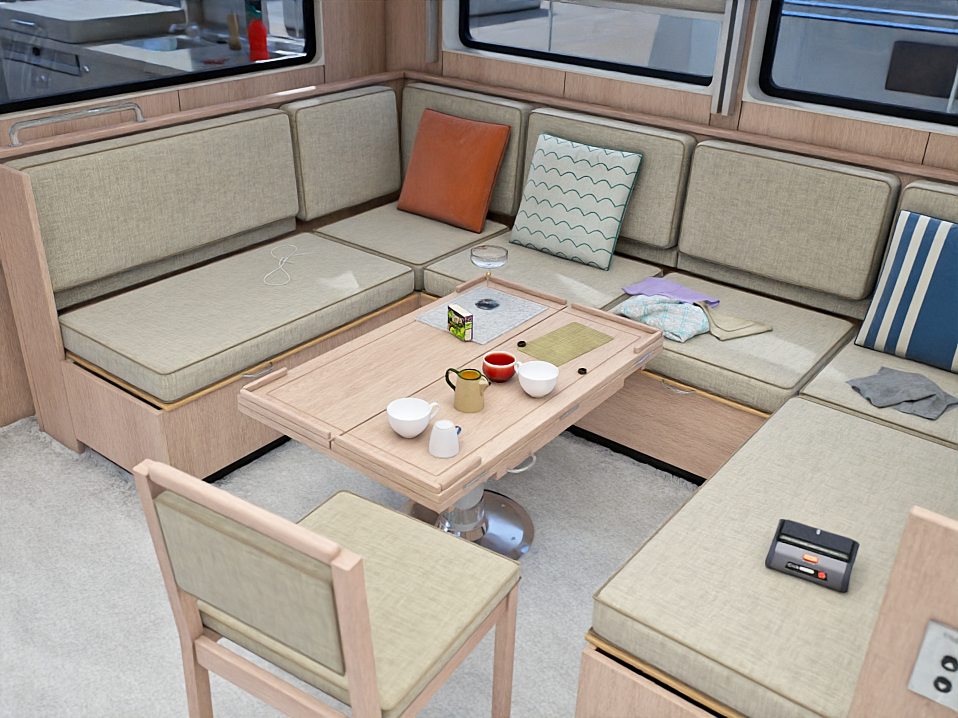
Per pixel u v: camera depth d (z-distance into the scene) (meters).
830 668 1.571
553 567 2.451
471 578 1.701
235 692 2.049
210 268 3.041
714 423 2.635
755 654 1.594
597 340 2.474
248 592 1.392
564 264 3.166
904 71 4.591
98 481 2.730
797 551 1.760
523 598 2.343
